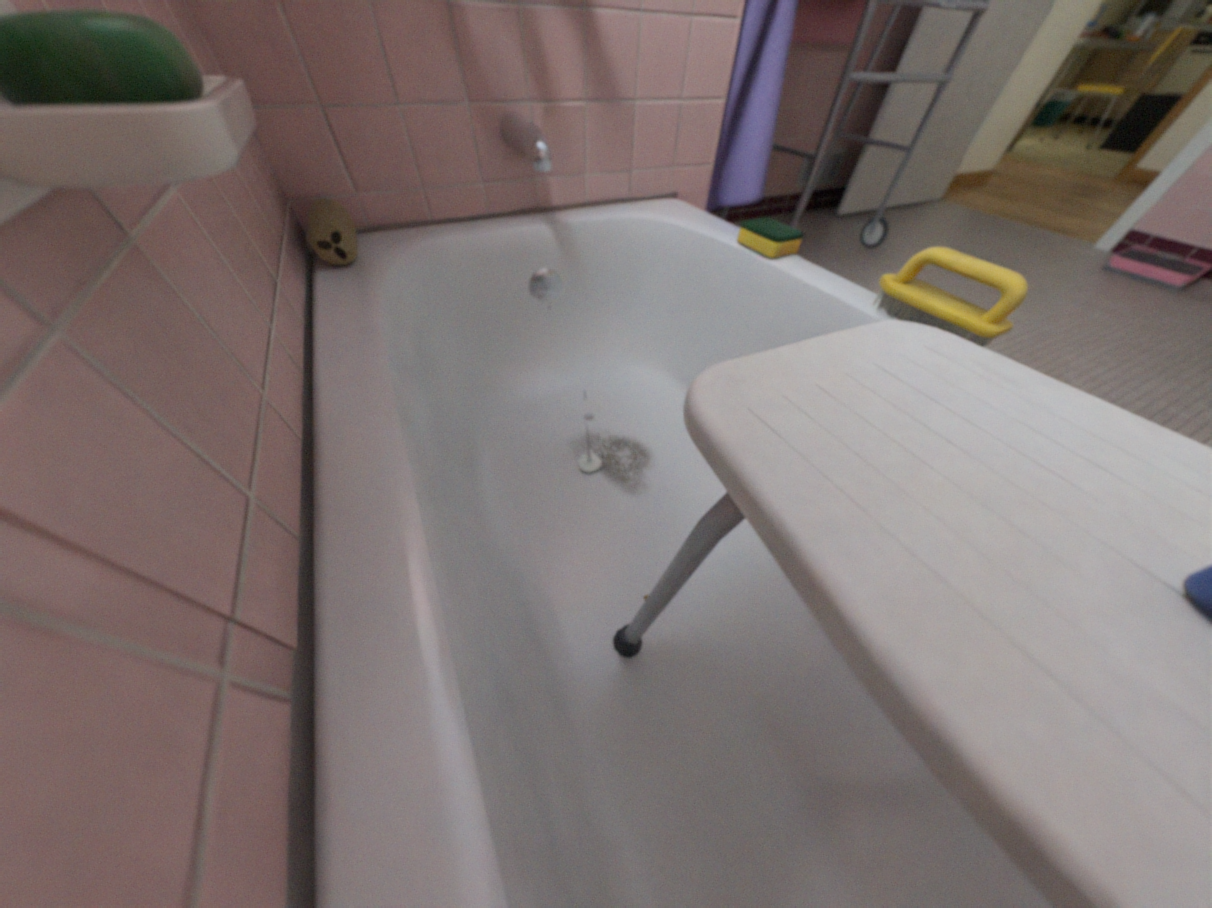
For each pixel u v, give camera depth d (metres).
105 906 0.101
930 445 0.219
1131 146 3.583
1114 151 3.659
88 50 0.126
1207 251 1.623
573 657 0.501
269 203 0.487
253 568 0.204
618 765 0.429
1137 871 0.107
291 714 0.207
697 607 0.556
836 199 2.178
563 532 0.631
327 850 0.167
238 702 0.166
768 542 0.194
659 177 0.839
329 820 0.173
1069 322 1.339
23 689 0.100
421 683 0.210
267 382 0.299
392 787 0.181
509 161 0.697
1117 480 0.206
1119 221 1.788
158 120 0.129
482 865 0.167
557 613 0.539
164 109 0.128
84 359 0.150
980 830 0.405
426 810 0.176
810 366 0.270
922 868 0.385
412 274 0.631
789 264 0.628
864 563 0.168
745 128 0.857
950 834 0.403
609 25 0.632
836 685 0.494
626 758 0.434
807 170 1.952
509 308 0.783
